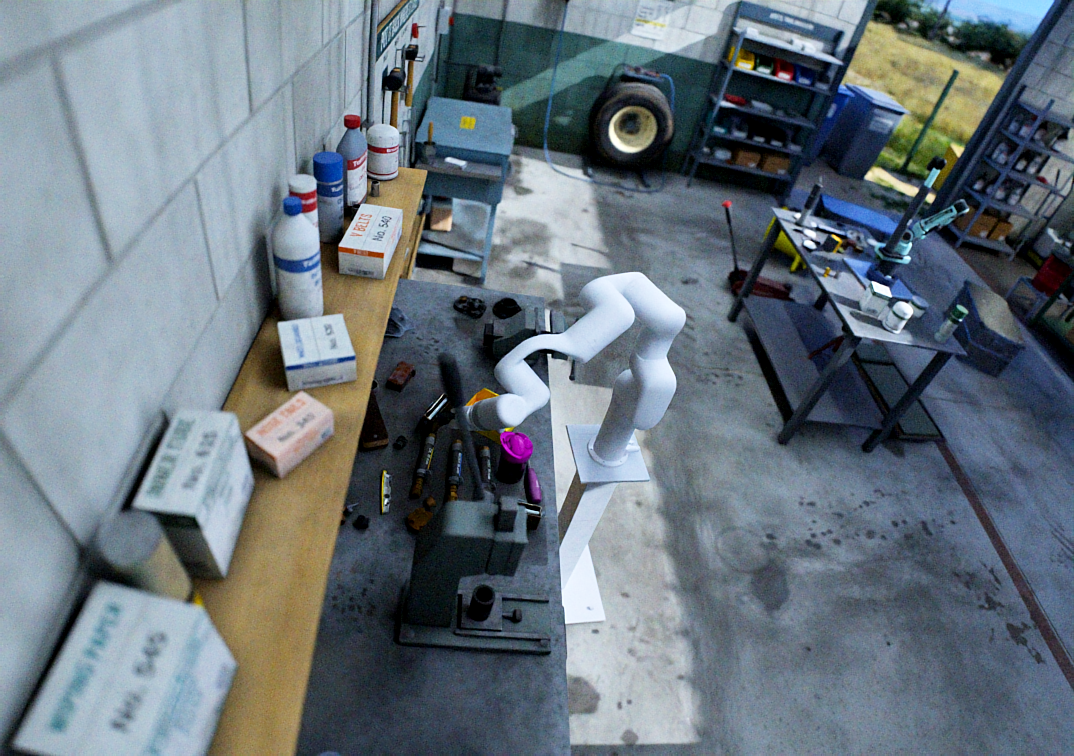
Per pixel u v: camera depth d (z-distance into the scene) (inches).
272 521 31.65
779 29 186.67
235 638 26.61
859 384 132.14
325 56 48.82
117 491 24.58
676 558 99.63
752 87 201.67
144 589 22.16
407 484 59.35
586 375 129.92
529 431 67.55
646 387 55.97
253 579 29.00
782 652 89.34
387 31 71.42
